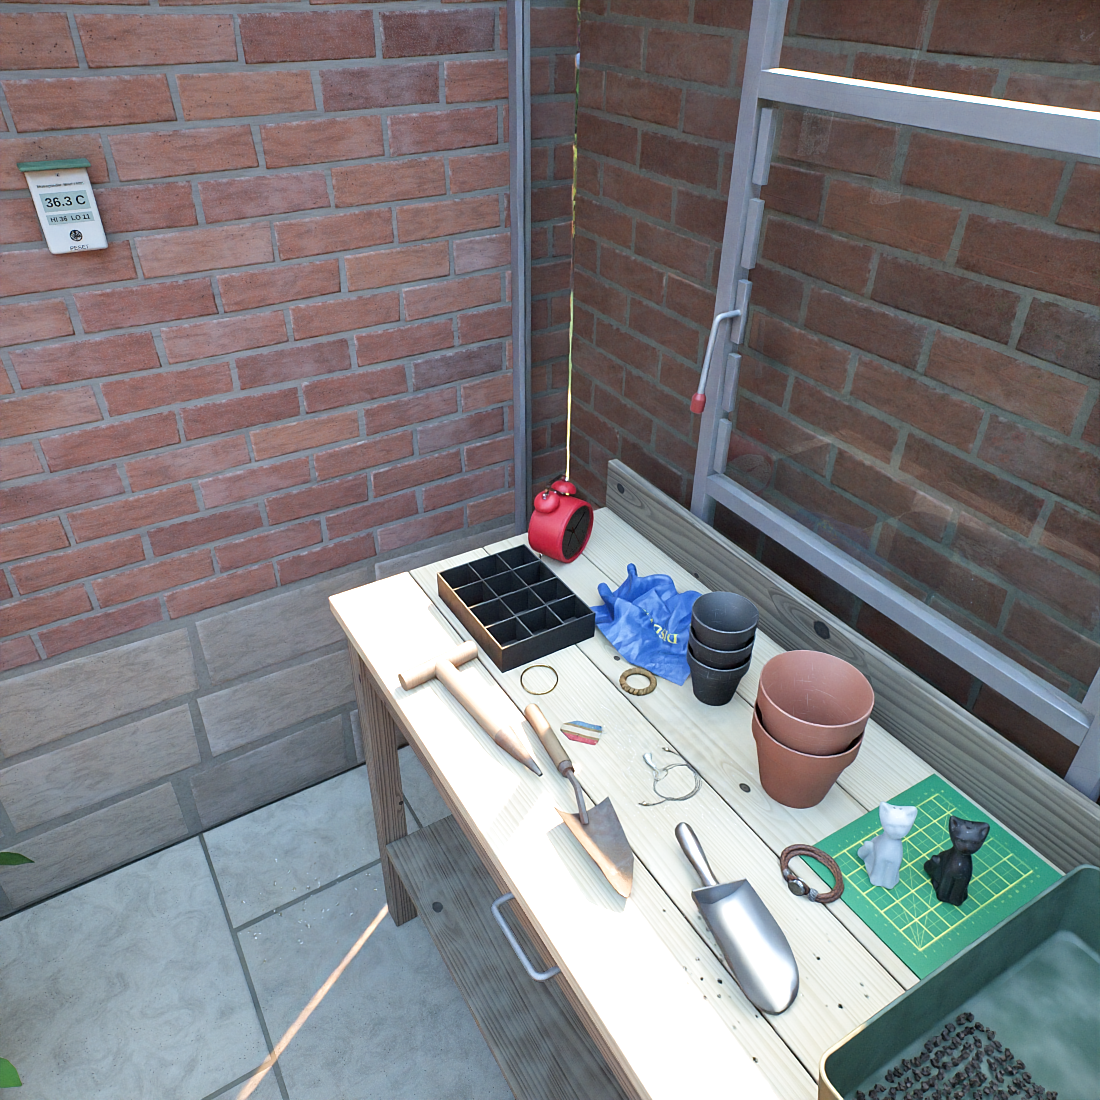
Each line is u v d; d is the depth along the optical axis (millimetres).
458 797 1114
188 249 1474
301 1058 1703
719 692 1223
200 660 1884
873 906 990
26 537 1566
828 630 1251
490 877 1703
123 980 1828
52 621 1668
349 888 2000
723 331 1310
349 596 1449
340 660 2086
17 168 1305
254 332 1596
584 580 1491
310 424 1744
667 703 1252
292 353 1654
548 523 1474
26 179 1307
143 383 1542
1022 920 894
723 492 1420
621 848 1033
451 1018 1764
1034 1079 846
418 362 1801
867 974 930
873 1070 841
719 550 1416
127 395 1538
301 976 1833
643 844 1057
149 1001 1792
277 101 1438
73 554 1626
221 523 1749
